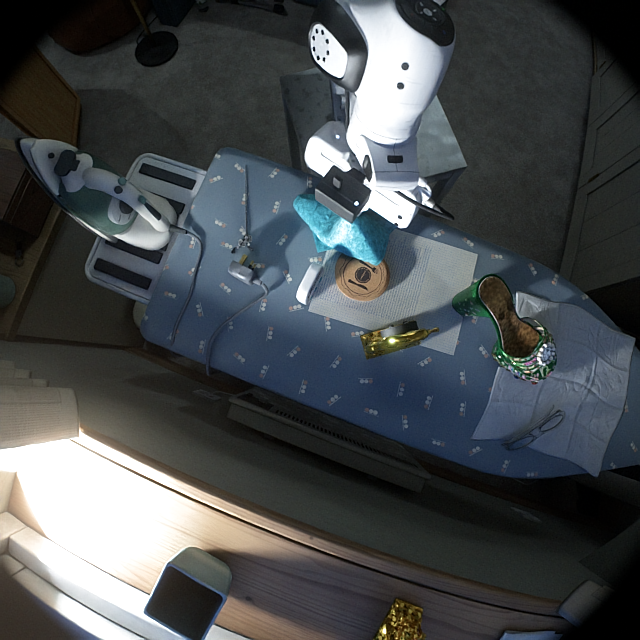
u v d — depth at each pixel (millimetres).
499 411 650
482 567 609
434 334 667
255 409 935
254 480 655
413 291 677
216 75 1725
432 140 829
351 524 619
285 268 683
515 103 1707
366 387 657
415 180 430
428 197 485
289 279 680
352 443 948
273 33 1756
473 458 642
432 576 476
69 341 1144
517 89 1718
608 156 1368
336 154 489
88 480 491
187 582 465
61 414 459
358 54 347
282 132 1682
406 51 314
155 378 1164
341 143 491
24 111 1196
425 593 472
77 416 494
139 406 806
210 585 393
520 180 1655
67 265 948
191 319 672
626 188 1206
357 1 333
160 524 484
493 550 721
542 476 637
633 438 642
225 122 1690
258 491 612
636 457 638
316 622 468
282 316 672
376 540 587
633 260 1078
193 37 1758
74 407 490
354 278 658
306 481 760
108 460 496
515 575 612
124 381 963
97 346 1270
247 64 1732
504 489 1488
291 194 700
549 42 1765
